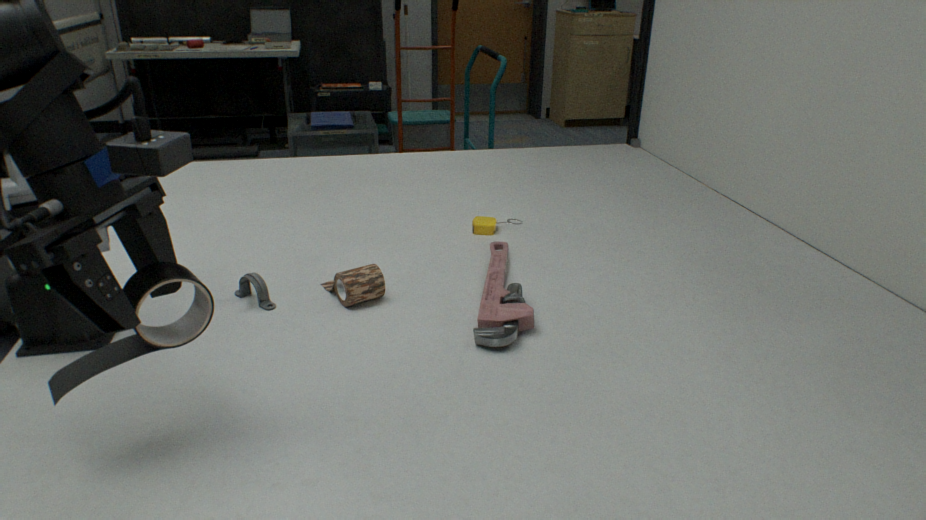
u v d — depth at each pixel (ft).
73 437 1.827
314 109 15.354
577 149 4.823
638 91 4.782
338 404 1.988
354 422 1.911
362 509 1.607
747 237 3.293
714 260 3.024
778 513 1.617
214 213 3.469
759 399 2.048
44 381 2.066
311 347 2.279
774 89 3.386
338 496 1.644
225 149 14.916
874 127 2.778
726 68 3.780
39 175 1.495
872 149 2.797
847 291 2.754
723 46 3.792
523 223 3.415
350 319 2.464
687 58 4.180
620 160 4.569
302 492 1.655
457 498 1.646
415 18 17.299
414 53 17.676
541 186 3.995
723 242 3.226
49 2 15.297
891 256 2.742
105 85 16.312
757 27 3.481
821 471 1.756
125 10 15.061
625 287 2.752
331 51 16.438
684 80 4.235
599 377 2.144
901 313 2.583
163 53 13.620
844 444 1.858
